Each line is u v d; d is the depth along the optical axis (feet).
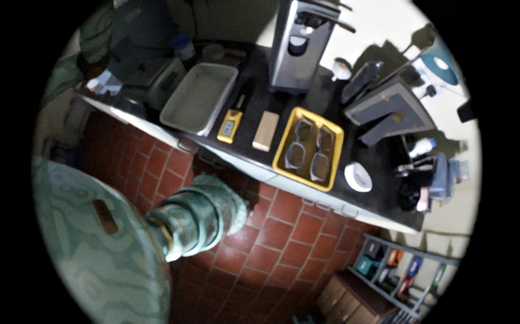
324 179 0.859
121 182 3.444
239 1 0.605
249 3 0.622
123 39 0.415
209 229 1.431
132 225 0.405
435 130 0.601
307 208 3.457
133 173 3.514
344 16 0.447
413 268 0.891
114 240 0.264
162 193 3.446
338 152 0.882
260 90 1.044
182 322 2.500
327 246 3.272
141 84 0.707
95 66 0.208
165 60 0.745
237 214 2.594
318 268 3.152
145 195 3.415
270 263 3.199
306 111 0.927
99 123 3.870
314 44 0.506
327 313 1.909
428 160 0.575
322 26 0.370
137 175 3.508
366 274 2.312
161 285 0.323
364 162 0.963
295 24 0.398
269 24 0.850
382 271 1.815
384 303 0.933
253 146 0.942
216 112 0.919
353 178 0.849
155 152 3.637
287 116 1.008
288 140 0.962
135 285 0.210
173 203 1.332
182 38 0.818
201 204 1.531
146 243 0.416
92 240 0.165
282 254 3.252
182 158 3.618
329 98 1.052
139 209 3.332
